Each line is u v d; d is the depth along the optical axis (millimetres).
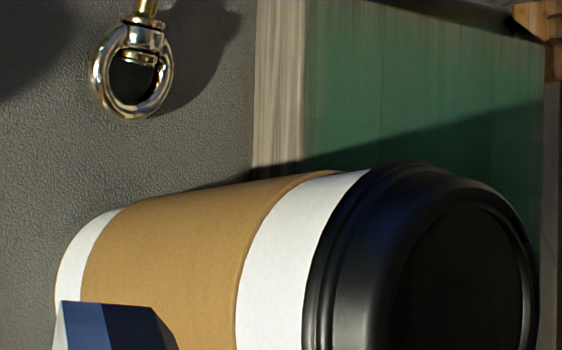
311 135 321
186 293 232
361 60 338
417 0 393
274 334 212
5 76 267
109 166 291
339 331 203
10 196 268
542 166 421
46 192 276
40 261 275
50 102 277
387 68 348
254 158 329
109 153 291
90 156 286
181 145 310
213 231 234
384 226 207
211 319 225
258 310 216
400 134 354
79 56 283
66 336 79
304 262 210
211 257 229
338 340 203
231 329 220
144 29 283
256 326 217
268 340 214
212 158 318
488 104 391
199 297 228
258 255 221
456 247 221
